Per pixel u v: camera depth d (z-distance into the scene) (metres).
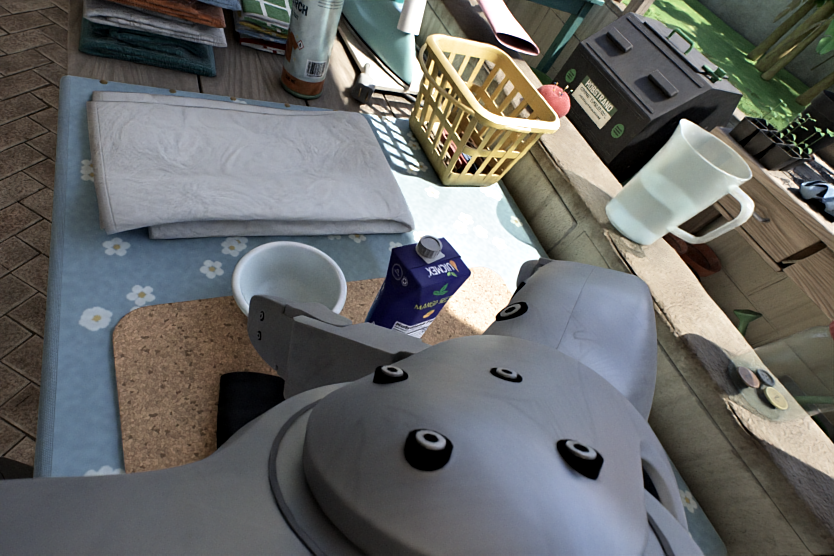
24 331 1.125
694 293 0.512
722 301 1.850
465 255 0.532
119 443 0.300
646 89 1.592
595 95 1.734
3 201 1.301
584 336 0.088
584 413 0.051
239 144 0.482
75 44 0.518
